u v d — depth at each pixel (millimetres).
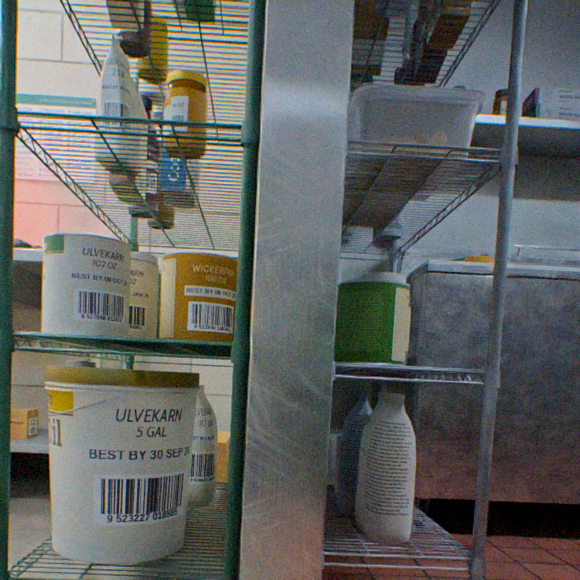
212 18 1221
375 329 1206
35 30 2484
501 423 1849
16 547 1576
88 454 1042
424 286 1832
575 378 1844
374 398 2514
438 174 1296
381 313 1204
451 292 1813
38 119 2508
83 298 1011
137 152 1203
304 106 894
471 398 1840
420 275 1885
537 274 1815
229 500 983
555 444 1859
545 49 2544
